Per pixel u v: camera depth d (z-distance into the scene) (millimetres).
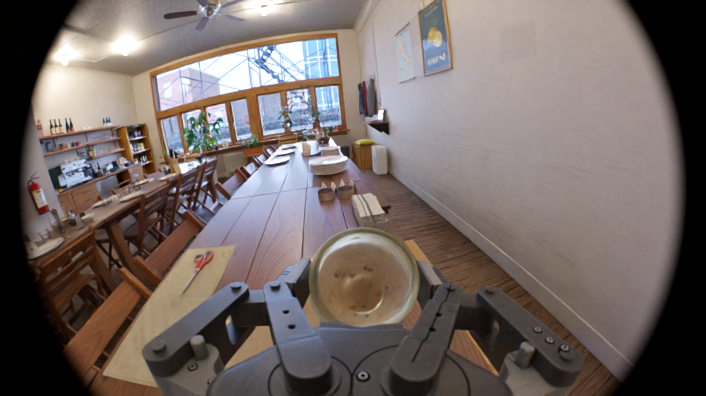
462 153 1836
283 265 619
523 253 1225
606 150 620
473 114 1581
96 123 2897
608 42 473
